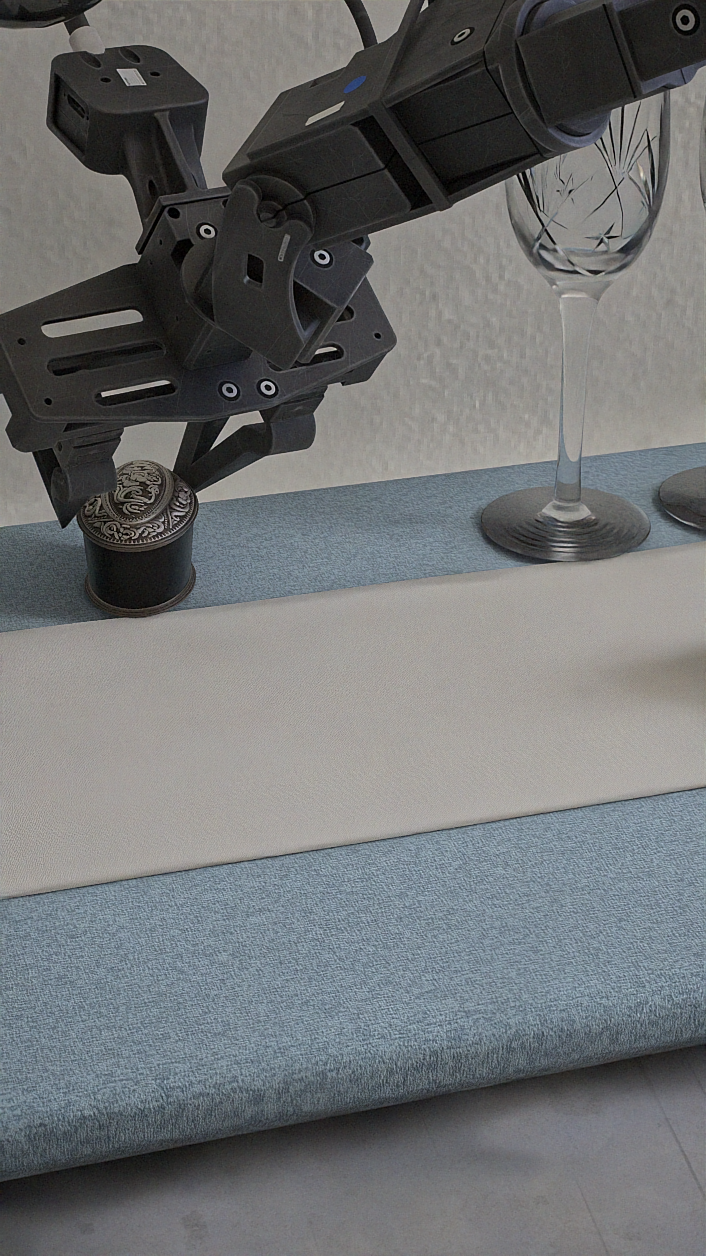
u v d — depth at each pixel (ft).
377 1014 2.211
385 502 3.165
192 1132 2.157
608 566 2.997
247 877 2.401
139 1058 2.149
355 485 3.211
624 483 3.230
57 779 2.544
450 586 2.942
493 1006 2.229
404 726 2.652
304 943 2.305
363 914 2.349
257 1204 2.163
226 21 2.948
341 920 2.339
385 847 2.452
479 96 2.169
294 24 2.977
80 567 2.987
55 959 2.276
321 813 2.498
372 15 3.002
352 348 2.739
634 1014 2.258
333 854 2.439
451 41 2.198
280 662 2.769
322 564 3.005
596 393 3.387
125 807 2.499
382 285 3.197
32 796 2.514
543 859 2.438
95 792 2.523
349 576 2.978
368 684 2.731
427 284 3.217
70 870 2.400
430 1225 2.143
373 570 2.993
